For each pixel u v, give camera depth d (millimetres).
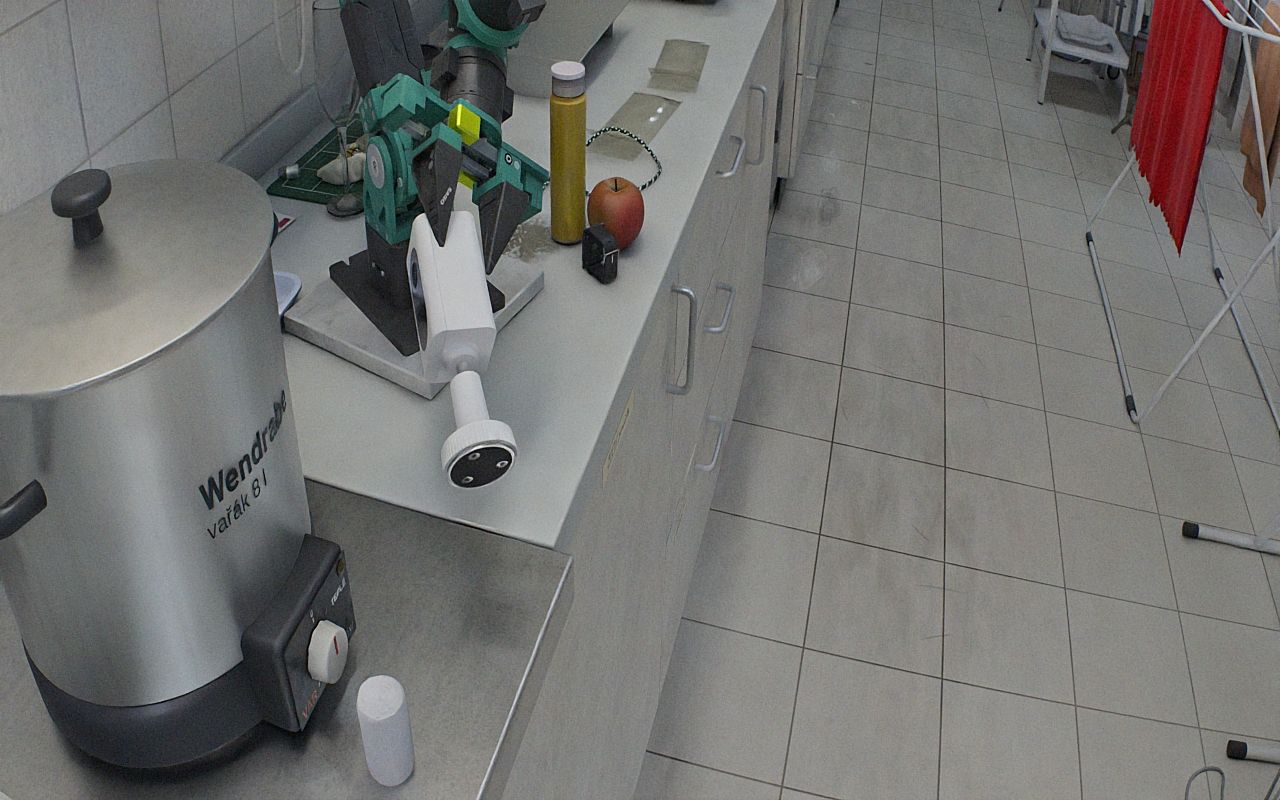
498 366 990
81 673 563
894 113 4117
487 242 770
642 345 1064
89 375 477
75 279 524
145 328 505
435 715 681
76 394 478
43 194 630
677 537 1701
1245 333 2946
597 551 1096
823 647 1997
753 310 2517
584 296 1091
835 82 4341
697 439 1788
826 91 4250
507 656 725
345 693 689
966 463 2440
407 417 925
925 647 1999
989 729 1844
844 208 3428
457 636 736
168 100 1090
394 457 882
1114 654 1980
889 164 3726
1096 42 4287
